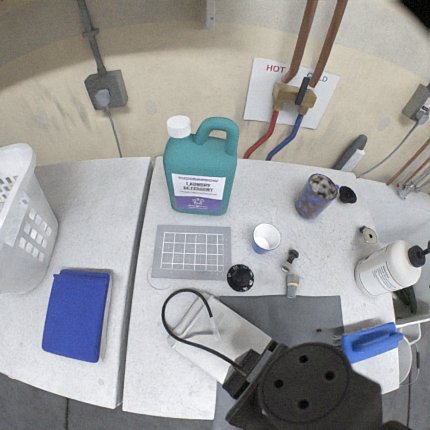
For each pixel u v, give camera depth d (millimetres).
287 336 397
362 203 531
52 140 679
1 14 234
